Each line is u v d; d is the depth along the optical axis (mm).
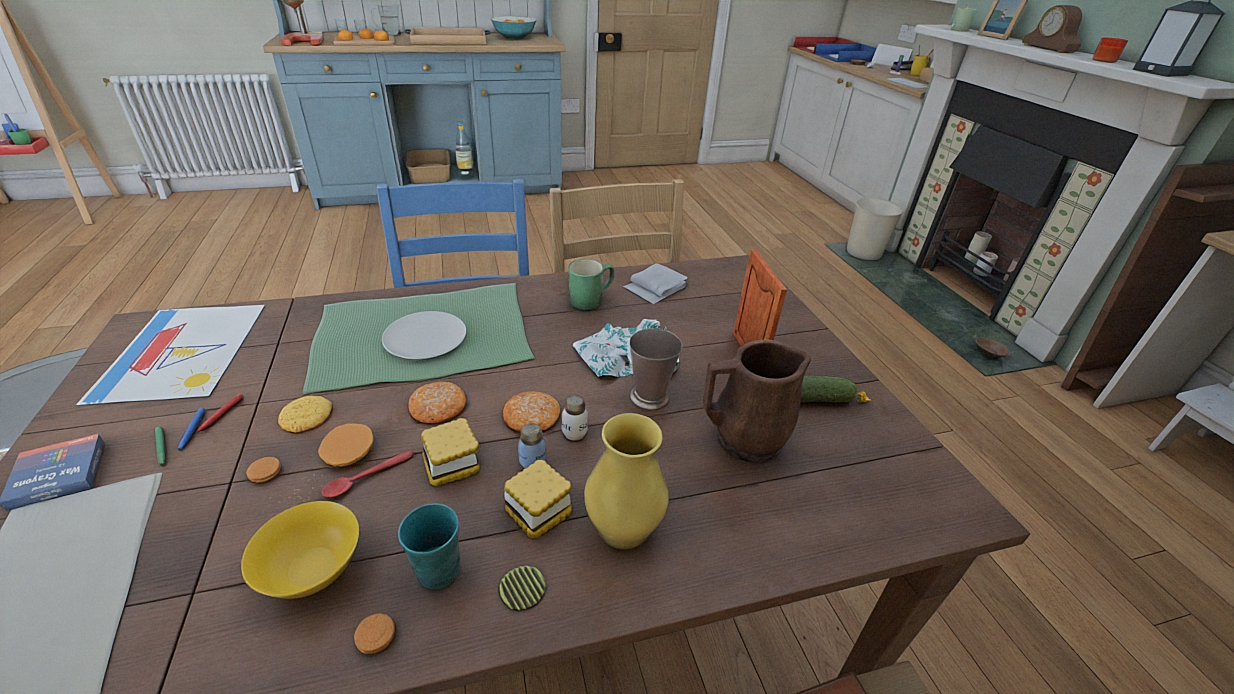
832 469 928
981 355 2469
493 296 1310
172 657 661
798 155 4115
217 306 1236
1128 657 1443
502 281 1370
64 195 3403
